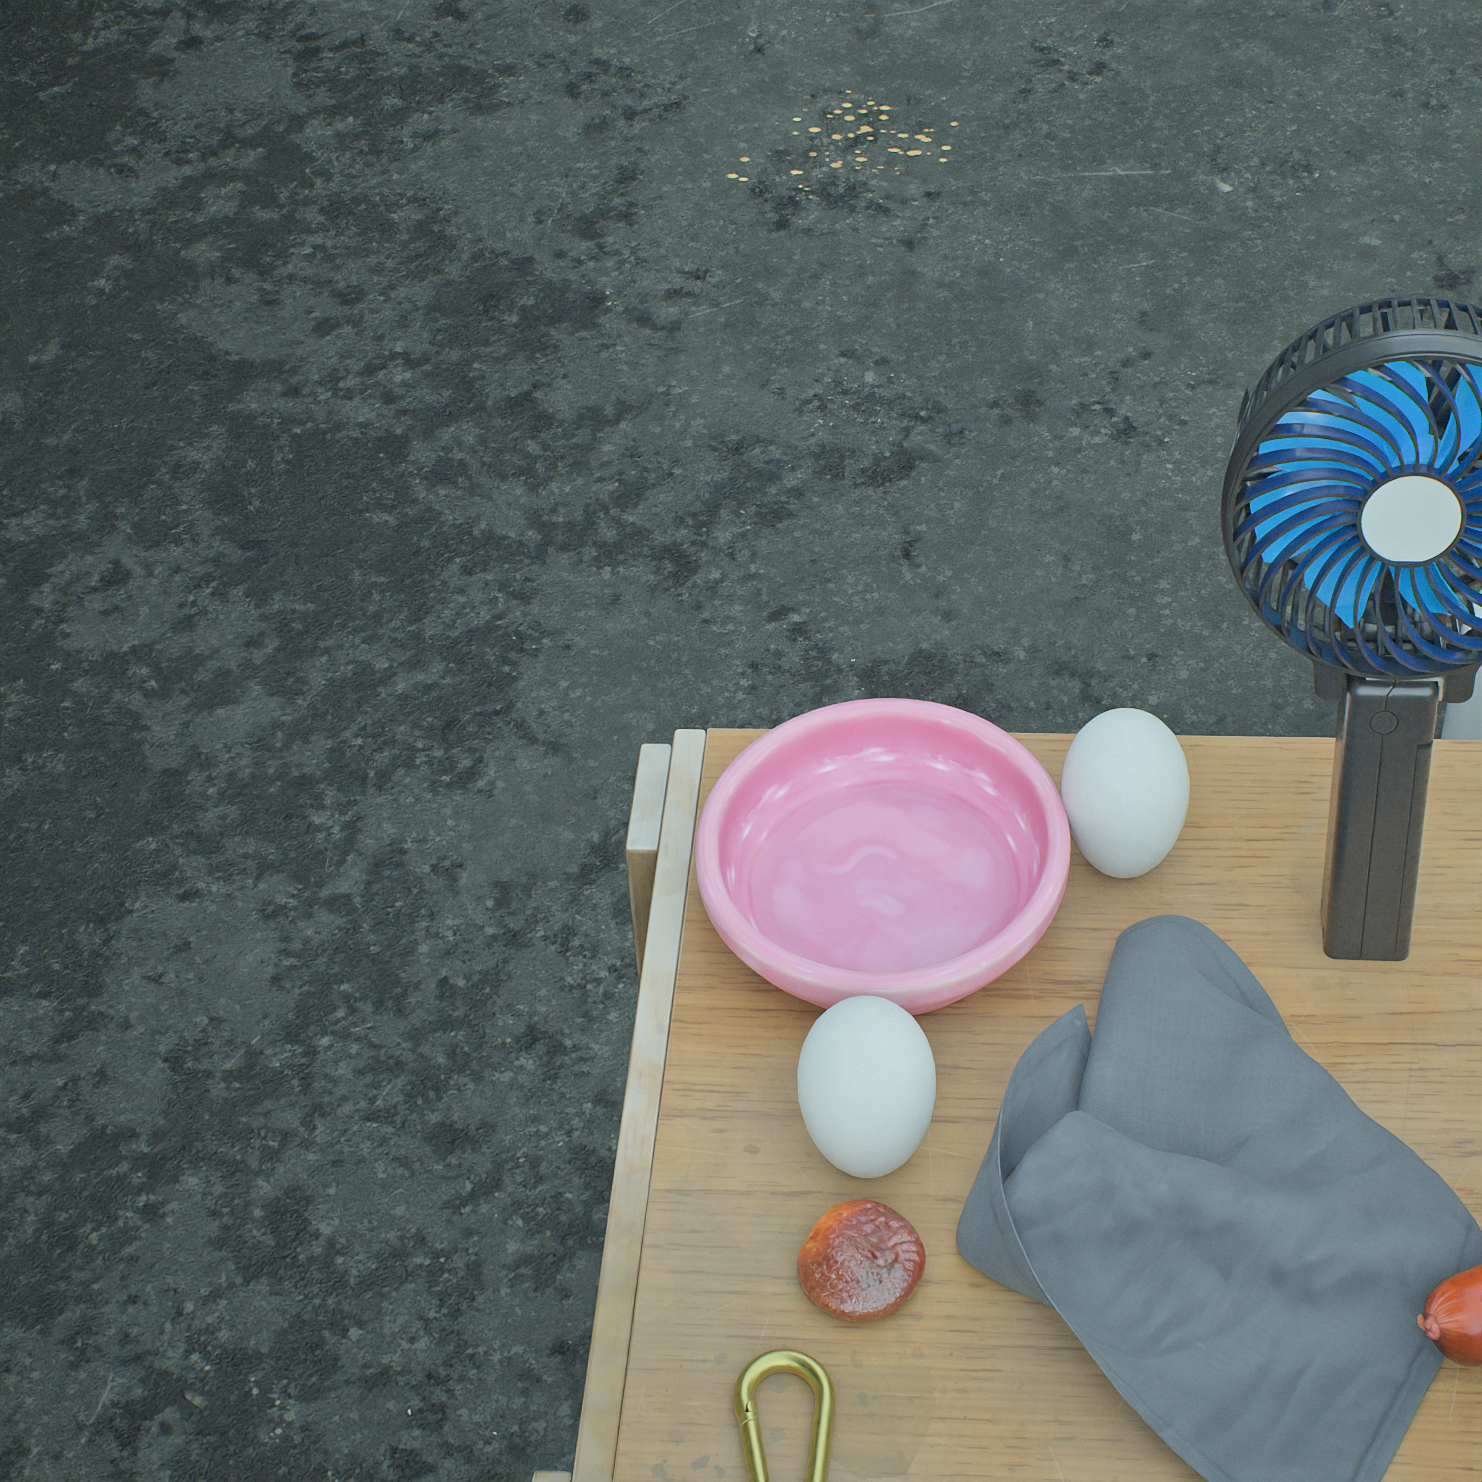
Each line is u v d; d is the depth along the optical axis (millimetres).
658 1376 874
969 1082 944
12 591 2152
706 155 2497
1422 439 867
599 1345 882
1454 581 877
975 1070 948
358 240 2439
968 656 2044
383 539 2169
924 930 979
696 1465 852
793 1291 892
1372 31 2572
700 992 978
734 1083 950
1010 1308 883
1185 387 2239
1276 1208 866
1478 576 873
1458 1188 904
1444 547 871
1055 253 2369
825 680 2035
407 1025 1838
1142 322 2299
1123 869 983
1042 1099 924
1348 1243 864
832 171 2469
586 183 2478
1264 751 1041
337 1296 1697
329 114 2576
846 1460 850
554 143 2524
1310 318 2290
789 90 2560
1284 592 885
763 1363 867
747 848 1005
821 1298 880
